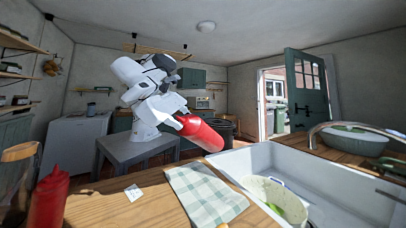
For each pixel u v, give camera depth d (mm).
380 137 637
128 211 314
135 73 321
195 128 281
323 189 589
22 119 1055
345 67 1503
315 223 460
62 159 1268
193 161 549
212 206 318
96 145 738
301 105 1246
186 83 2368
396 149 1174
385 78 1262
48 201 234
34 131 1247
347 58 1496
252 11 1061
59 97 1640
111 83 2053
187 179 429
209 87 2974
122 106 2085
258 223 294
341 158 619
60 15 1201
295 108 1185
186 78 2379
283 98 4556
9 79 922
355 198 509
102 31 1506
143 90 278
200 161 550
